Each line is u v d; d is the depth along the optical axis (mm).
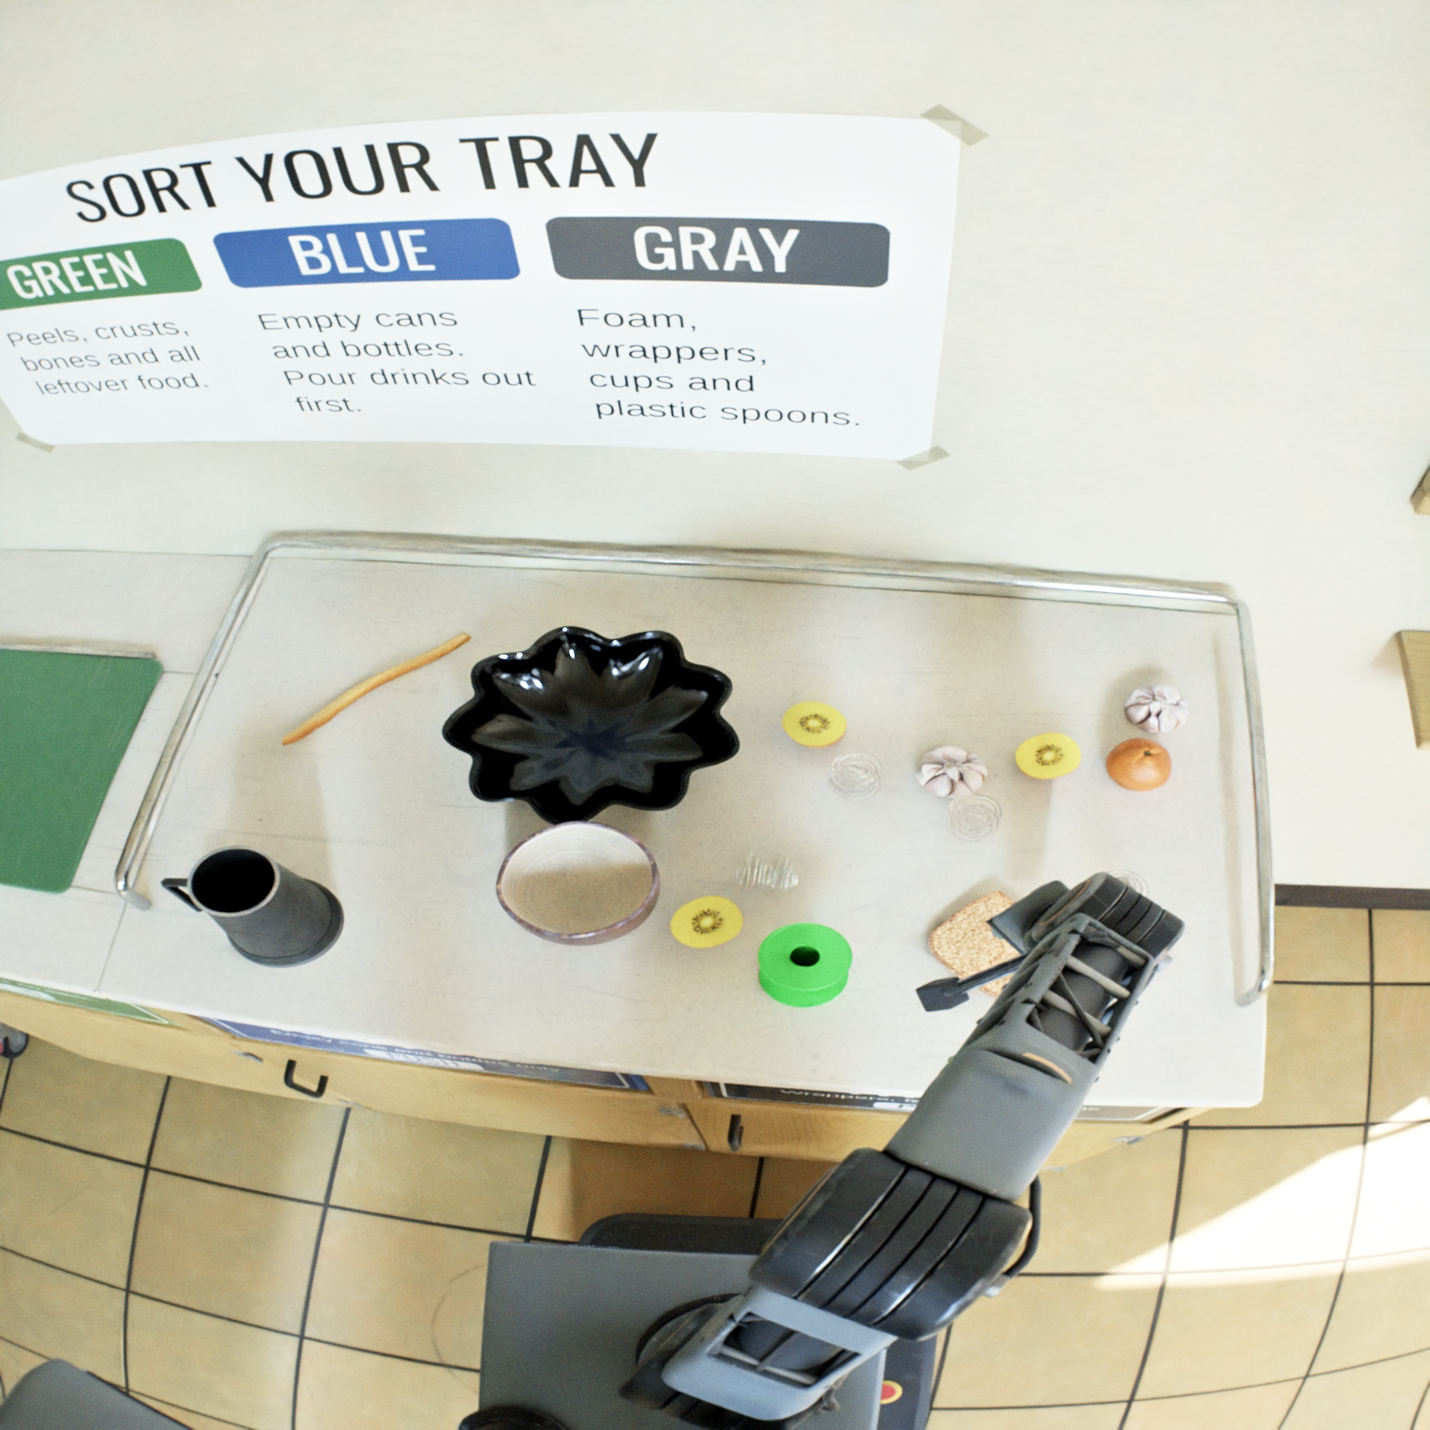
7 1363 1552
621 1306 904
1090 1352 1625
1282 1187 1772
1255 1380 1534
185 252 936
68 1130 1914
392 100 776
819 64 720
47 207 876
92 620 1348
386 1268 1775
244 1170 1878
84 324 1027
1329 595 1225
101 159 824
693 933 1074
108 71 723
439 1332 1703
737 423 1096
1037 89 714
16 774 1220
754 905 1117
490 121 792
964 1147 555
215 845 1174
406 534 1321
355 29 704
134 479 1266
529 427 1130
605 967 1088
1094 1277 1712
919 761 1195
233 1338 1679
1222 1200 1771
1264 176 749
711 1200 1837
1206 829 1136
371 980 1088
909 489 1159
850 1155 545
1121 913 777
